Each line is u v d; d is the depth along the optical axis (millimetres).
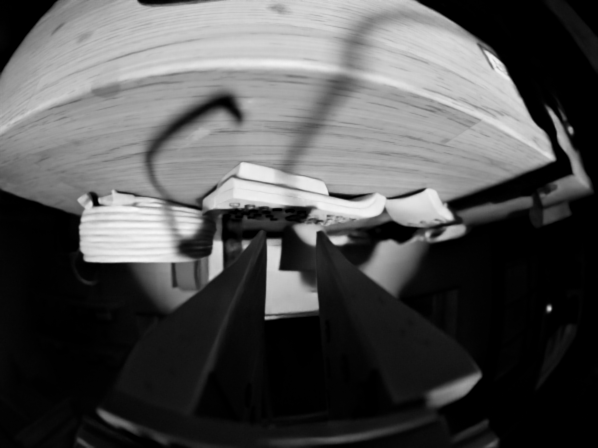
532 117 116
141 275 651
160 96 62
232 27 56
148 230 164
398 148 116
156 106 66
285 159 129
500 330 933
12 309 307
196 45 53
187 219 194
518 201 250
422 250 868
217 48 54
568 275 1191
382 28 85
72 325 538
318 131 99
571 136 152
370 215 191
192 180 151
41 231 548
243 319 56
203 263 569
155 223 167
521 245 1059
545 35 374
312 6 78
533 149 93
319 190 163
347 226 465
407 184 184
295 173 153
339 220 192
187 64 52
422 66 71
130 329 610
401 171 152
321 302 86
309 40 61
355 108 81
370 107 80
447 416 794
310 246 381
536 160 107
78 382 486
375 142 110
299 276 760
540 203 166
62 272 559
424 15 101
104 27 56
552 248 1207
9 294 308
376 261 820
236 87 66
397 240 531
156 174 130
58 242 571
